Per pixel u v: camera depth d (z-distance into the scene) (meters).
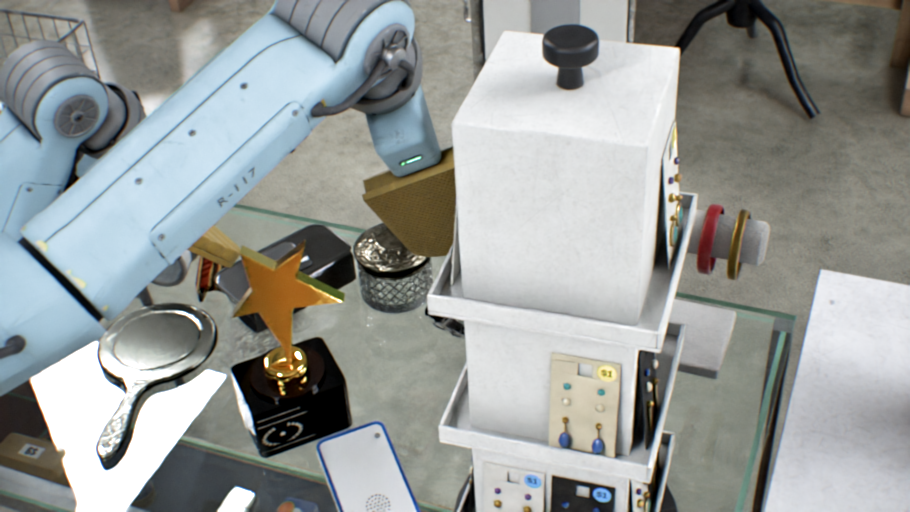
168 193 0.707
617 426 0.903
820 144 3.198
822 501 1.103
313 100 0.744
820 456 1.146
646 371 0.888
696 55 3.610
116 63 3.770
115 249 0.696
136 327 1.335
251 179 0.742
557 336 0.864
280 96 0.731
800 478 1.126
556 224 0.800
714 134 3.264
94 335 0.712
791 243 2.872
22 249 0.680
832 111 3.323
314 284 1.132
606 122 0.763
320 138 3.357
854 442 1.158
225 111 0.718
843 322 1.293
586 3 2.768
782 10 3.807
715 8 3.290
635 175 0.756
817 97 3.385
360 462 1.098
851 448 1.152
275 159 0.749
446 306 0.851
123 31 3.941
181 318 1.343
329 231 1.398
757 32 3.636
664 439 1.108
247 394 1.165
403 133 0.839
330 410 1.182
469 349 0.900
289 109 0.734
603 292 0.825
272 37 0.744
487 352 0.897
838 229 2.904
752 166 3.134
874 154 3.147
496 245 0.828
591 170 0.764
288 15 0.763
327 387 1.166
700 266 1.168
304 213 3.077
